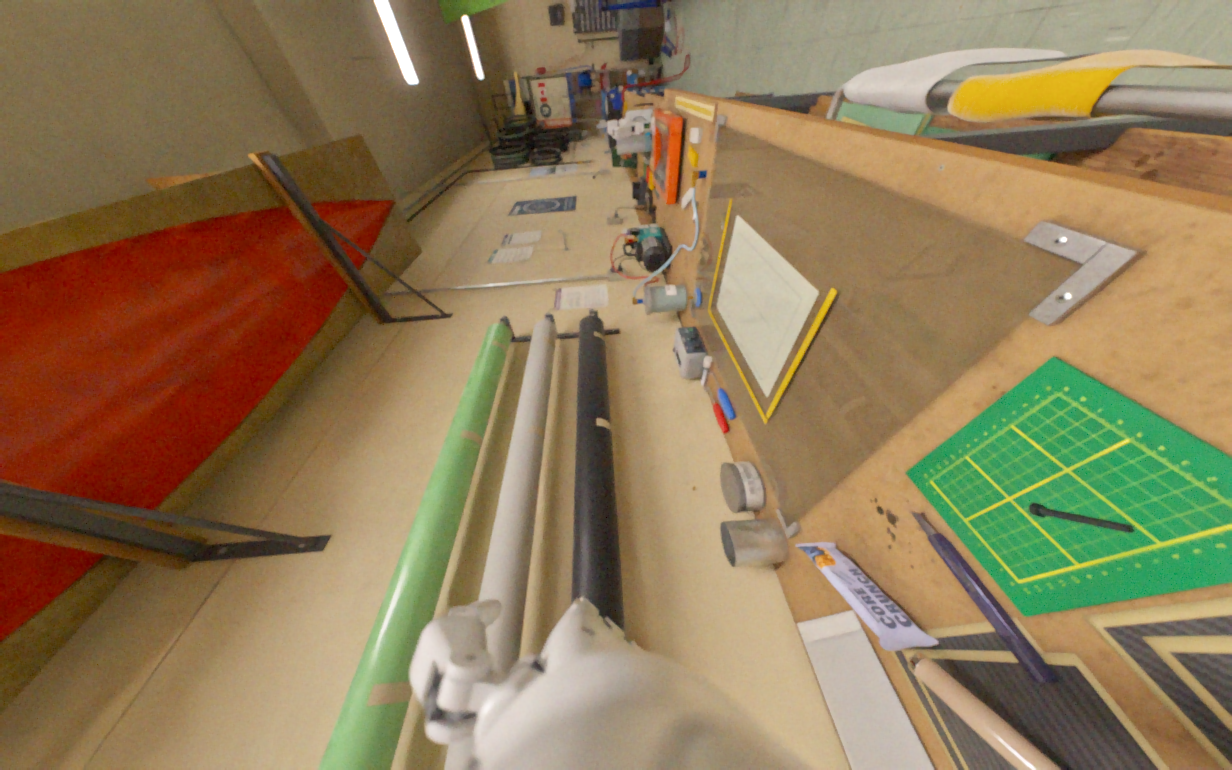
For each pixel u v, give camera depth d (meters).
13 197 1.062
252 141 1.824
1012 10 0.857
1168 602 0.186
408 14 3.584
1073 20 0.752
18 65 1.093
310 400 1.163
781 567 0.652
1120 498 0.198
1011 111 0.276
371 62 2.896
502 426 1.023
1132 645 0.200
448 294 1.683
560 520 0.797
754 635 0.616
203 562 0.775
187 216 0.837
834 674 0.501
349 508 0.853
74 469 0.749
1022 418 0.243
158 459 0.826
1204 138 0.486
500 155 4.045
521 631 0.564
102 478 0.765
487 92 5.575
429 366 1.263
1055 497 0.228
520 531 0.656
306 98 1.989
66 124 1.182
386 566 0.744
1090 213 0.202
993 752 0.284
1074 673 0.227
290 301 1.240
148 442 0.842
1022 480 0.246
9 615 0.579
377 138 2.889
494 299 1.616
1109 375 0.200
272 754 0.542
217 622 0.684
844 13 1.404
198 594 0.725
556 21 5.013
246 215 1.071
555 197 2.887
